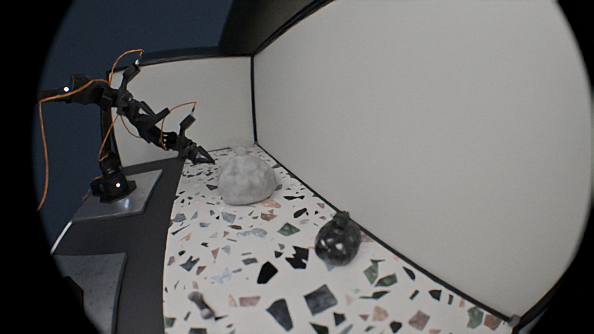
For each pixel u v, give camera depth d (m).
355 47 0.364
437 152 0.254
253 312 0.210
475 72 0.174
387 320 0.189
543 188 0.098
